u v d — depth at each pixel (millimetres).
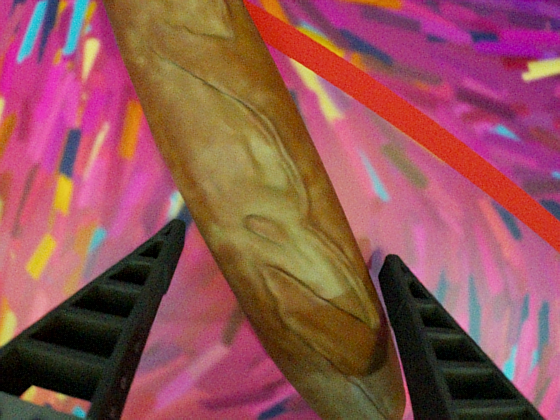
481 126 169
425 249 170
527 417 91
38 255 162
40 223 161
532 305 174
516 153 170
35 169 160
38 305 162
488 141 169
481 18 167
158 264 122
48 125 160
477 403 92
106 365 84
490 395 104
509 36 168
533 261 173
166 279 127
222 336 167
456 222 170
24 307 162
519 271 172
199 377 167
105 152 161
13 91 158
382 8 165
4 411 65
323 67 164
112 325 96
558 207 172
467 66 167
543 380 176
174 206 164
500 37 168
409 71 166
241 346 168
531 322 174
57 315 94
